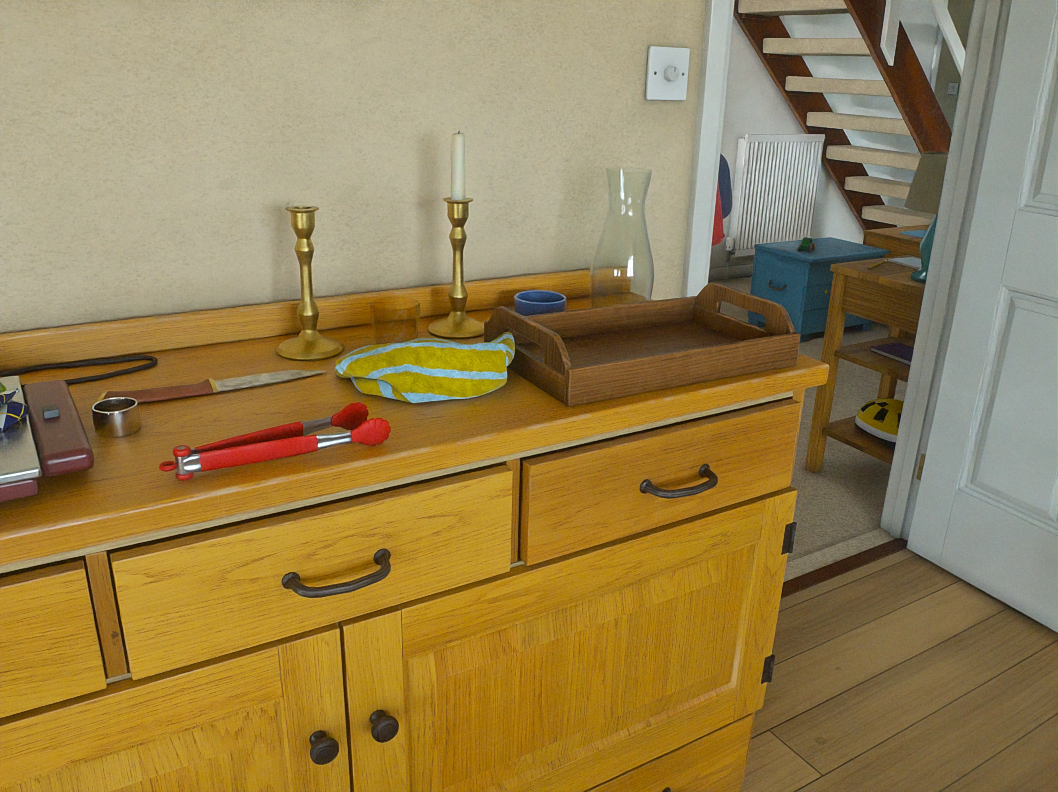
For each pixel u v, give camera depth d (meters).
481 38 1.264
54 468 0.751
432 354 0.991
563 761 1.153
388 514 0.884
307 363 1.104
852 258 4.180
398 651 0.944
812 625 2.014
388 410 0.962
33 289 1.060
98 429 0.868
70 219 1.058
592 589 1.073
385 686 0.950
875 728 1.691
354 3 1.155
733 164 5.200
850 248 4.287
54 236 1.054
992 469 2.085
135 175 1.081
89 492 0.758
